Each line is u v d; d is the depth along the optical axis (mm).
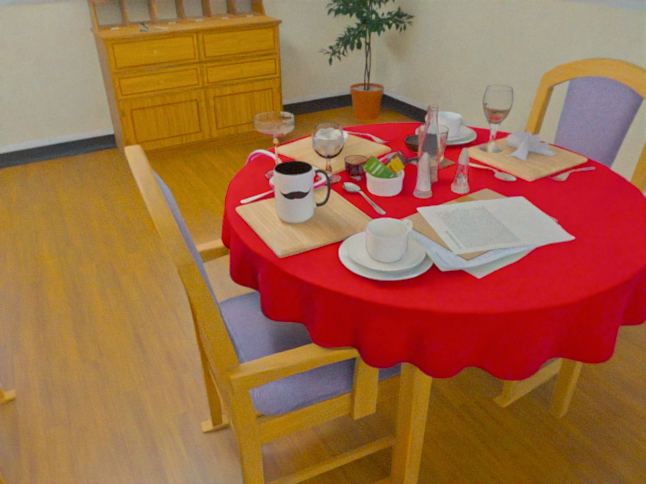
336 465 1315
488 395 1757
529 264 1058
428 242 1111
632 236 1145
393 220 1075
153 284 2345
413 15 4027
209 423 1660
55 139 3651
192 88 3519
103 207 3014
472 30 3546
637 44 2613
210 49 3453
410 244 1094
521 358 962
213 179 3326
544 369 1836
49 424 1679
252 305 1397
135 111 3408
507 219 1209
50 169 3519
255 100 3763
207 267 2457
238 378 995
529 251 1099
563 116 1765
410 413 1126
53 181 3346
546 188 1362
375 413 1701
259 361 1024
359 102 4238
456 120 1633
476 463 1533
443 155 1570
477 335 960
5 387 1820
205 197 3103
